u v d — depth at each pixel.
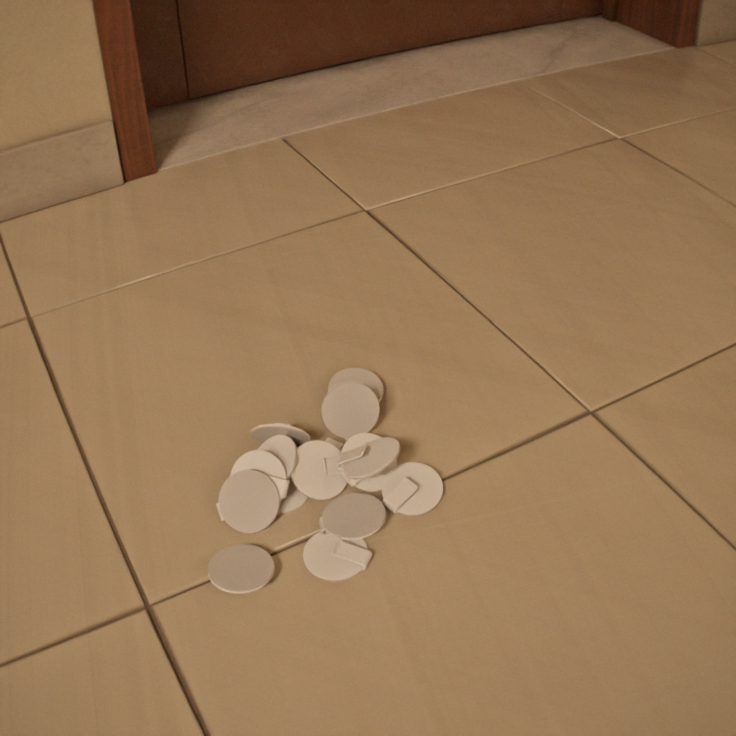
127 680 0.564
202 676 0.566
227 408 0.770
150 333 0.858
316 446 0.693
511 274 0.915
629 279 0.902
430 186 1.067
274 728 0.536
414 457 0.717
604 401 0.760
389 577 0.625
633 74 1.352
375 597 0.612
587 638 0.577
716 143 1.154
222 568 0.619
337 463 0.673
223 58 1.279
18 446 0.741
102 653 0.580
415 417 0.753
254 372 0.806
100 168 1.073
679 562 0.621
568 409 0.753
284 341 0.840
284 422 0.754
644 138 1.165
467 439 0.730
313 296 0.895
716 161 1.111
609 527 0.651
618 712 0.532
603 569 0.621
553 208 1.018
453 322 0.854
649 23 1.487
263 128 1.211
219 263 0.950
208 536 0.660
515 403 0.762
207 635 0.591
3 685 0.559
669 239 0.961
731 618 0.580
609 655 0.566
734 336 0.823
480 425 0.742
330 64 1.373
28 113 0.997
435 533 0.655
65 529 0.668
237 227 1.008
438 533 0.655
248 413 0.764
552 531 0.651
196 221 1.022
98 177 1.079
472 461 0.711
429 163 1.114
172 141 1.193
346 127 1.208
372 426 0.729
